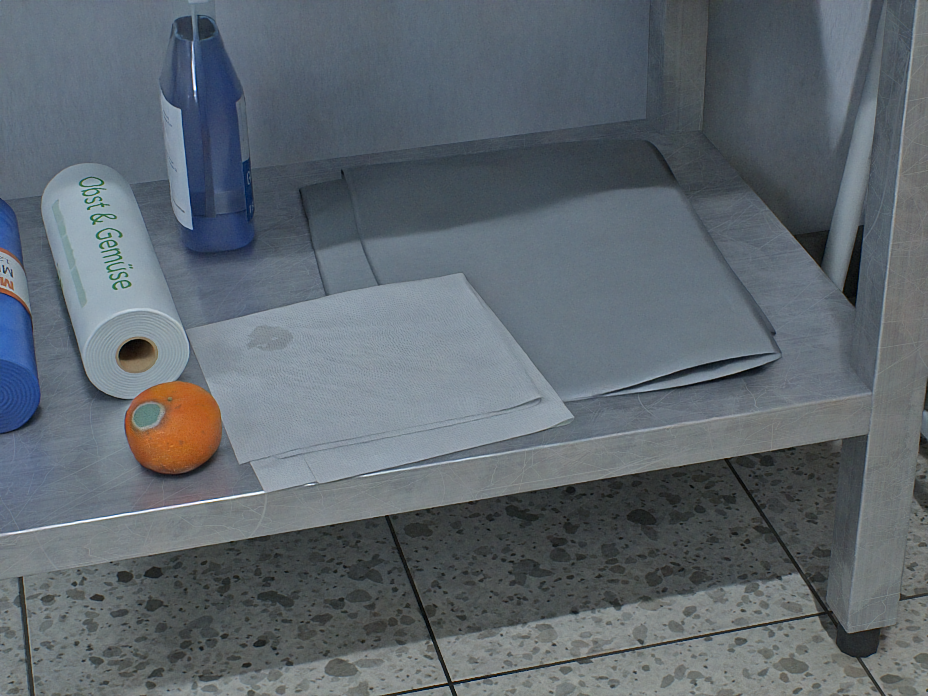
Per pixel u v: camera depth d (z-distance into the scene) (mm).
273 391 1305
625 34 1688
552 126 1716
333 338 1362
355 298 1397
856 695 1395
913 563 1526
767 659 1430
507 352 1329
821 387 1306
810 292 1416
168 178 1646
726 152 1776
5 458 1249
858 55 1760
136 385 1301
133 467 1238
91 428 1278
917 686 1402
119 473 1233
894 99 1200
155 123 1617
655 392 1304
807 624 1464
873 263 1266
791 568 1523
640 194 1502
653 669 1423
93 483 1224
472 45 1656
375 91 1654
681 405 1289
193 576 1528
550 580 1515
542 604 1490
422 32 1638
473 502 1606
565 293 1407
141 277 1314
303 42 1615
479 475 1249
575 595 1499
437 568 1531
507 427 1266
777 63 1742
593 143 1582
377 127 1672
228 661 1439
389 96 1660
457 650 1445
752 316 1351
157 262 1368
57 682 1422
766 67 1741
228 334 1370
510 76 1680
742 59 1731
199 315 1403
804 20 1727
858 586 1385
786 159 1797
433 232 1496
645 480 1629
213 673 1428
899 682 1406
